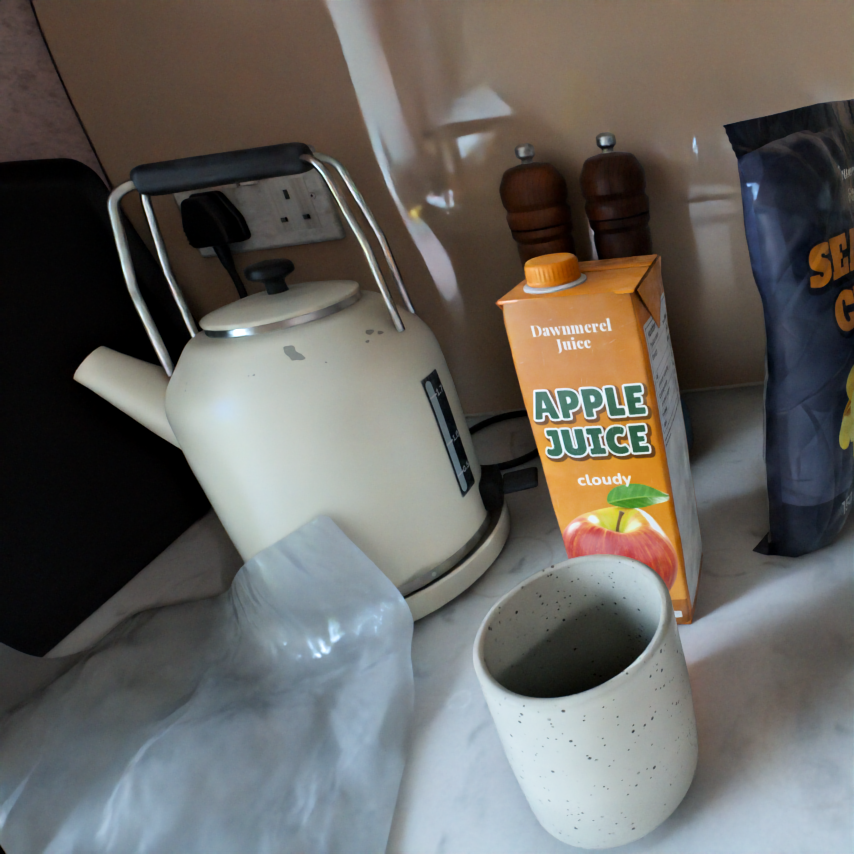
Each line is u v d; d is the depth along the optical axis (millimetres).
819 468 398
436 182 585
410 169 580
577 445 332
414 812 300
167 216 598
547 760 236
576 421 325
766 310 362
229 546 525
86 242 544
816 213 339
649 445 328
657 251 615
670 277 627
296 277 625
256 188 578
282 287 386
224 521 384
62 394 495
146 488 542
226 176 349
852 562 417
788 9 524
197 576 492
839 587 398
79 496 489
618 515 351
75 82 545
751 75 546
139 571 506
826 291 362
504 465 579
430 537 415
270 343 350
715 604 399
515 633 283
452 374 673
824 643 361
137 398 379
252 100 553
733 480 521
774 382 382
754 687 340
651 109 558
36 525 455
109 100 552
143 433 551
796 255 341
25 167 496
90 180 551
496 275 625
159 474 556
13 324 472
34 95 520
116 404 380
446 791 308
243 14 524
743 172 321
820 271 353
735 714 327
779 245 334
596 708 227
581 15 526
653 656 239
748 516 475
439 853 282
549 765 237
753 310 642
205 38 531
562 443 333
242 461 350
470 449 457
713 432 597
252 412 341
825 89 551
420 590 419
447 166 579
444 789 309
